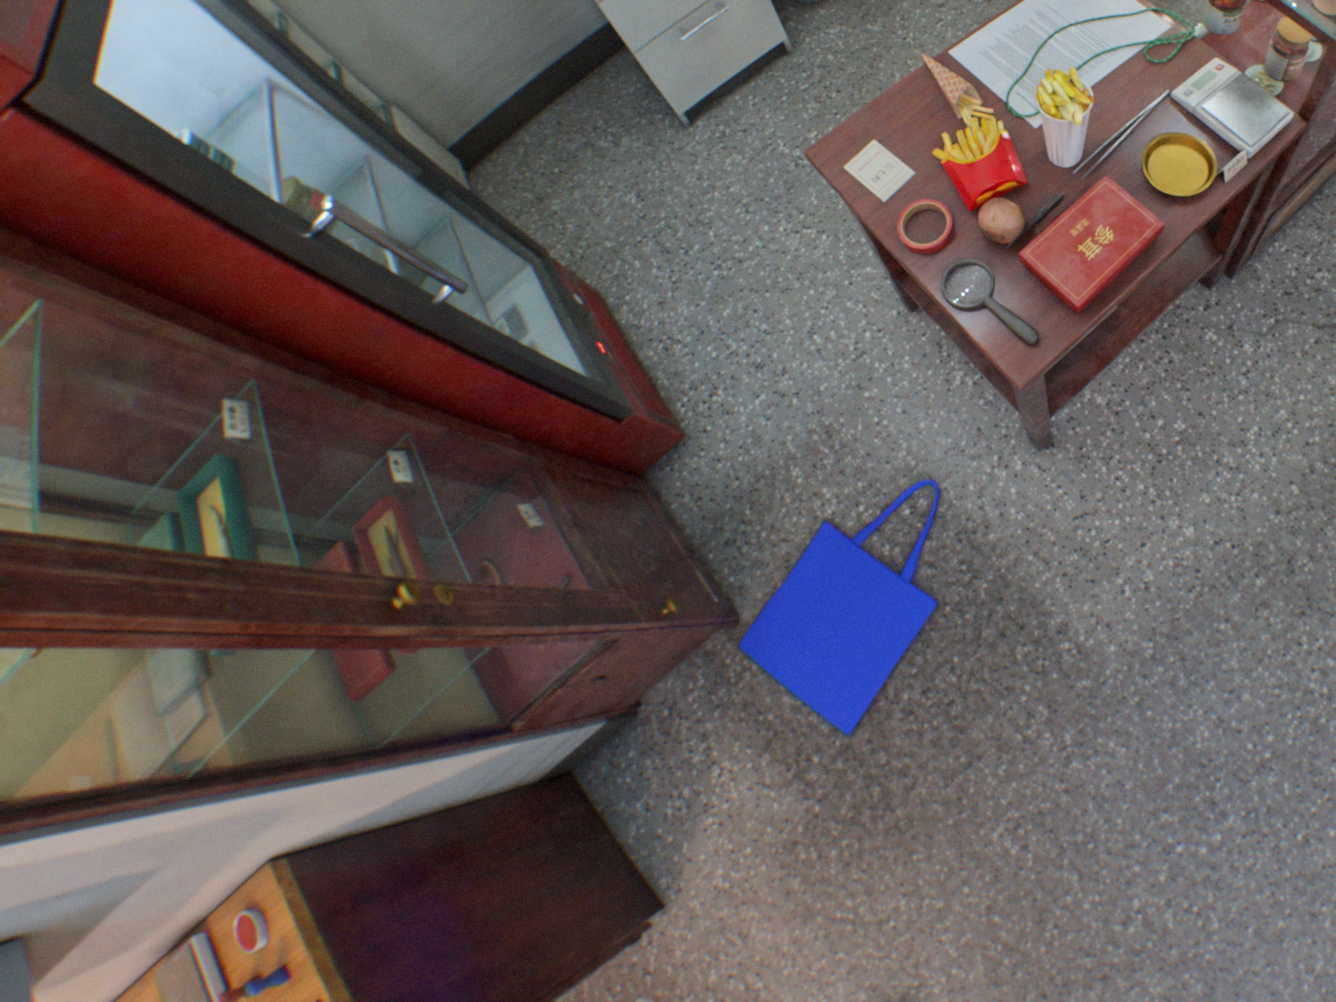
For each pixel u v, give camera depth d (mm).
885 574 1625
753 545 1662
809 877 1313
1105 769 1453
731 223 2051
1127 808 1411
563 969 874
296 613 473
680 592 1390
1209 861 1351
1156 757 1464
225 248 571
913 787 1425
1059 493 1738
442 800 928
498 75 2021
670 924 1225
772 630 1554
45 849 276
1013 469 1763
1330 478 1750
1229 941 1259
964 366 1876
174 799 403
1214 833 1381
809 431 1794
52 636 249
